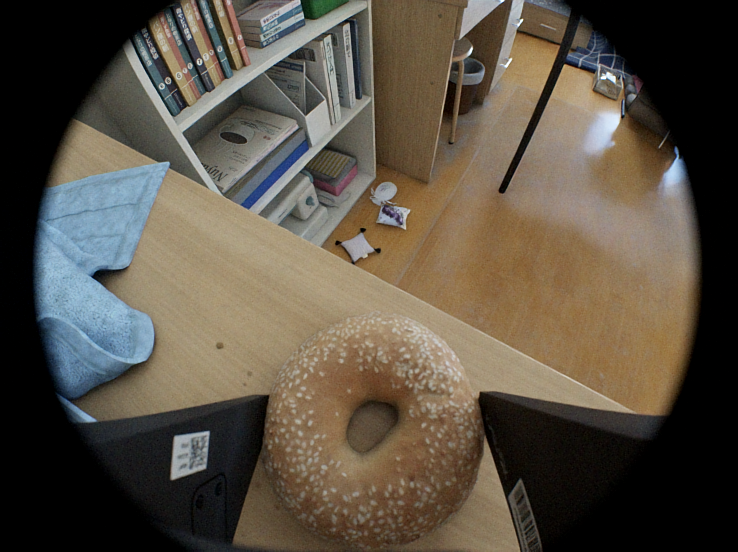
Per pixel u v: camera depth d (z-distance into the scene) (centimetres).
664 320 95.9
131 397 12.7
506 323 99.6
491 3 86.2
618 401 84.7
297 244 16.3
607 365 90.5
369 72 90.8
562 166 134.1
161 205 18.3
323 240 117.3
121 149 21.8
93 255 15.0
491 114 154.3
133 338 13.2
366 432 11.8
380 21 83.9
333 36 76.0
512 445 8.1
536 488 6.6
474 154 139.2
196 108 49.8
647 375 87.4
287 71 77.3
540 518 6.1
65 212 18.4
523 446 7.4
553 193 126.2
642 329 95.2
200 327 14.3
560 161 135.8
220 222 17.3
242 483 8.6
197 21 43.0
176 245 16.7
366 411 12.2
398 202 126.8
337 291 14.9
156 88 44.1
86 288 12.7
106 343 12.6
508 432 8.5
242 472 8.7
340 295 14.8
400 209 120.3
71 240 15.7
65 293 11.9
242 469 8.7
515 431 8.0
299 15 62.4
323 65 74.5
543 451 6.4
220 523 6.9
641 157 137.4
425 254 114.0
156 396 12.7
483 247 114.3
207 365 13.3
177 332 14.2
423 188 130.0
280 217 98.9
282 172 81.2
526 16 195.4
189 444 6.2
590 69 178.2
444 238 117.1
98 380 11.9
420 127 109.6
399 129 115.7
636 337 94.0
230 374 13.1
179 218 17.7
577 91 166.5
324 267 15.6
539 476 6.5
